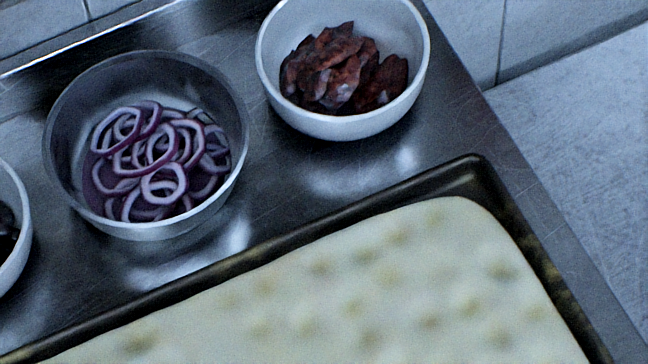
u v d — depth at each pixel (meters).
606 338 1.168
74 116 1.271
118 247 1.252
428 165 1.253
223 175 1.258
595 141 1.550
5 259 1.235
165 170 1.239
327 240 1.207
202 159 1.248
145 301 1.208
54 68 1.287
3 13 1.240
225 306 1.197
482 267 1.183
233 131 1.260
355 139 1.248
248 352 1.172
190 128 1.283
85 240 1.259
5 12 1.240
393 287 1.186
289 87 1.278
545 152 1.550
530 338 1.149
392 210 1.235
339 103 1.267
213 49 1.329
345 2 1.295
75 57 1.287
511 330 1.159
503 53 1.605
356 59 1.264
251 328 1.186
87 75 1.259
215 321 1.188
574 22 1.612
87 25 1.281
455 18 1.515
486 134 1.260
